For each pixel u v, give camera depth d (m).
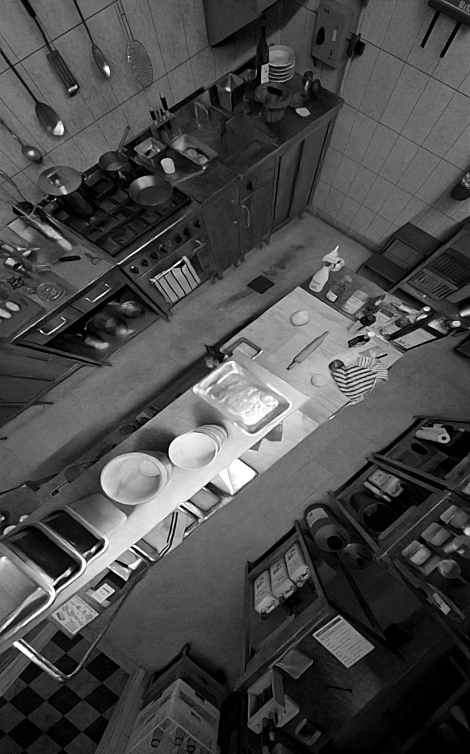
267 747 0.870
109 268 1.272
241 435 0.501
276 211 1.898
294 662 1.073
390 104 1.344
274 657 1.085
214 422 0.505
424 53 1.130
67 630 1.127
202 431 0.373
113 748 1.431
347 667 1.079
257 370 0.517
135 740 1.473
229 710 1.659
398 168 1.577
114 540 0.478
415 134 1.388
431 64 1.145
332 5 1.146
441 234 1.767
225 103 1.350
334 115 1.457
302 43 1.344
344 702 1.064
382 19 1.119
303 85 1.401
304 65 1.418
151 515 0.484
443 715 1.621
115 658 1.861
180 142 1.308
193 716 1.488
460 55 1.077
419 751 1.575
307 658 1.079
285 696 1.058
